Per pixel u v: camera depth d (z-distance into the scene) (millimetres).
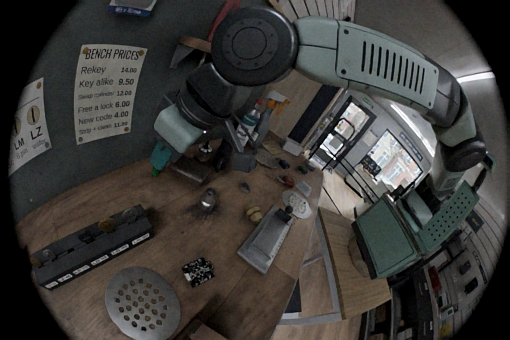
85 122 107
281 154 661
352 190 3897
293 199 444
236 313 156
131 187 210
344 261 410
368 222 435
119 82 125
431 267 625
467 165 75
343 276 356
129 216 138
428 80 56
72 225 94
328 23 65
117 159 202
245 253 236
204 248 214
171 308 120
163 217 212
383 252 329
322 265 1360
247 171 176
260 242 268
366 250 396
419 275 685
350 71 82
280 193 435
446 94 51
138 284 118
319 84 700
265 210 352
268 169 503
